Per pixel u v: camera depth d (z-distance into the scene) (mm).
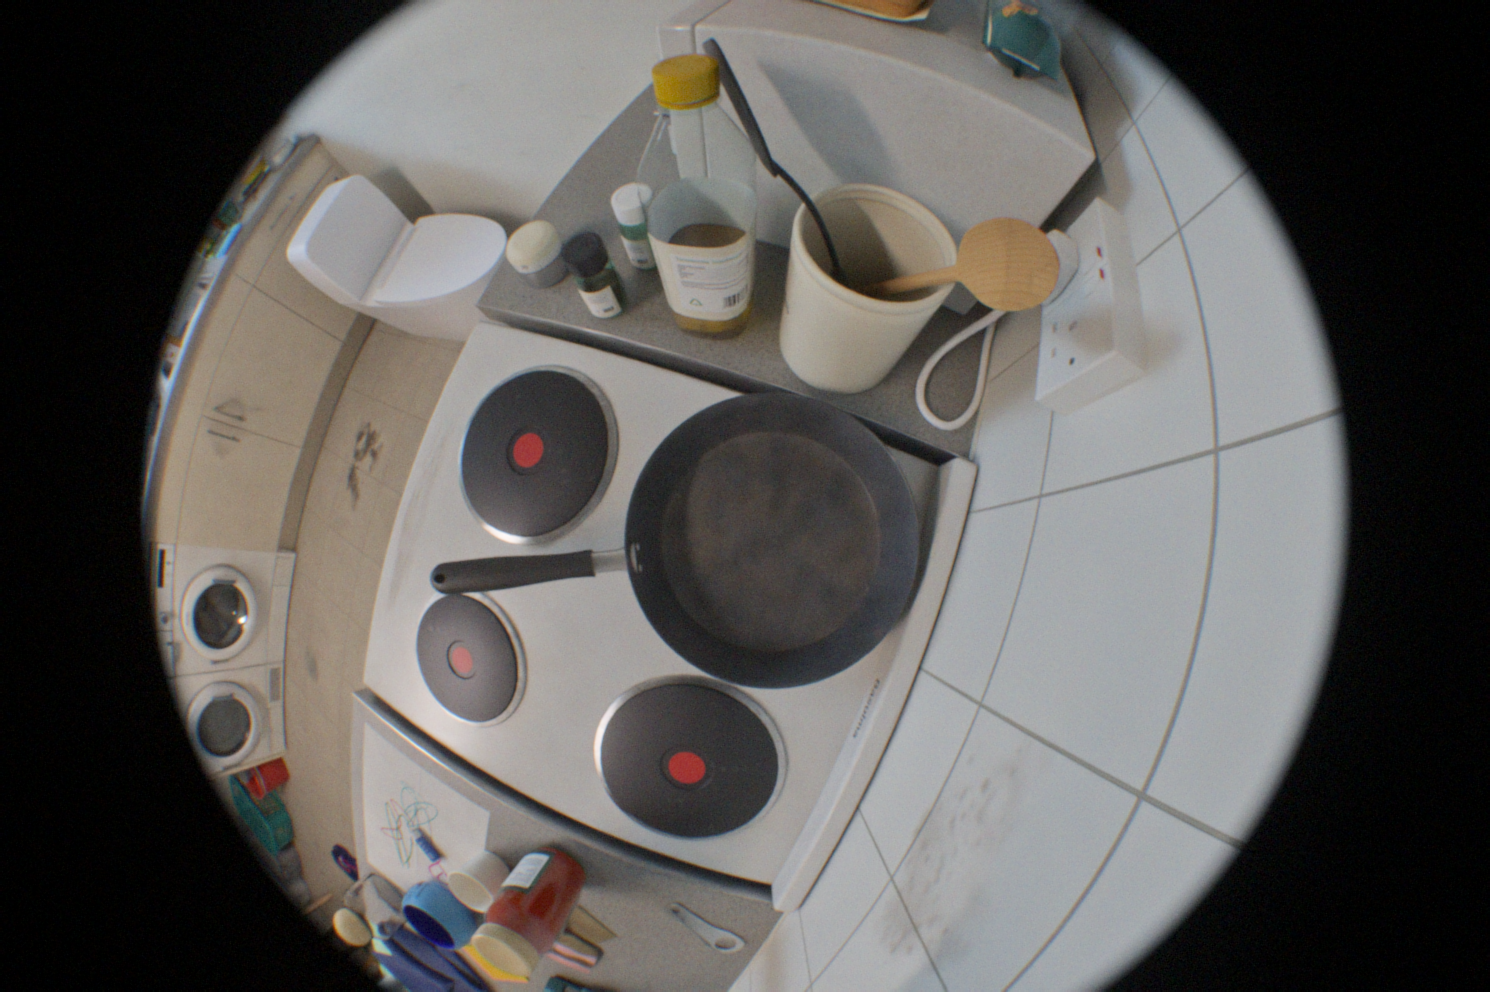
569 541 403
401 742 353
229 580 820
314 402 1188
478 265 960
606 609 395
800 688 385
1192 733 84
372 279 981
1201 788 67
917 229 278
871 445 366
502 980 295
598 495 404
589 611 394
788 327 347
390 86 483
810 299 278
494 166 871
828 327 293
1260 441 84
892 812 276
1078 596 189
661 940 324
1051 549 229
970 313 417
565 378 416
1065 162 178
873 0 161
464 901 270
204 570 716
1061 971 65
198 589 661
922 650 347
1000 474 329
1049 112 163
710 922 330
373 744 350
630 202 323
